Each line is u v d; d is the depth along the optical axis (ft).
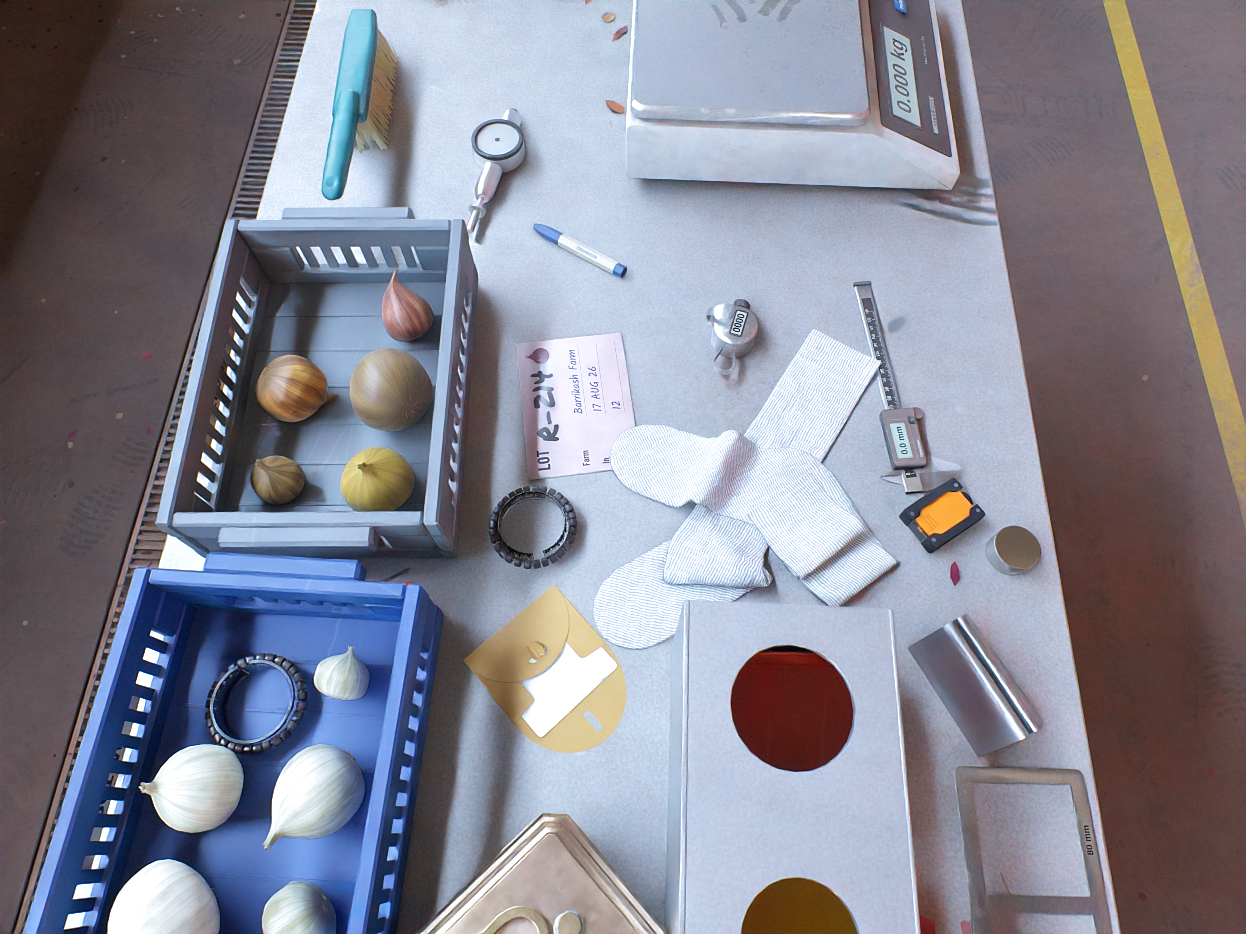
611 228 2.896
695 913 1.600
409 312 2.515
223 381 2.442
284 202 2.935
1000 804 2.155
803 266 2.836
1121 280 6.257
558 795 2.158
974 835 2.119
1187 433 5.744
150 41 7.215
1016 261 6.322
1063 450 5.687
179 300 6.141
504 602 2.362
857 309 2.767
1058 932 2.038
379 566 2.402
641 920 1.808
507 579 2.389
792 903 2.052
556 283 2.802
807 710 2.237
